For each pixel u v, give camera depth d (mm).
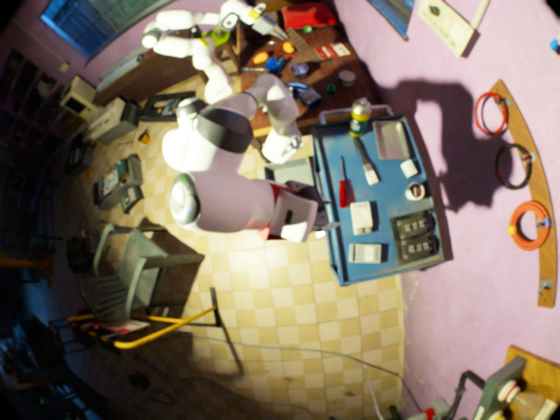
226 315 1477
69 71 1260
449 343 586
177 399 1389
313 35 1201
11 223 1878
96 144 2210
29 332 1716
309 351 1328
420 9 332
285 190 320
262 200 292
